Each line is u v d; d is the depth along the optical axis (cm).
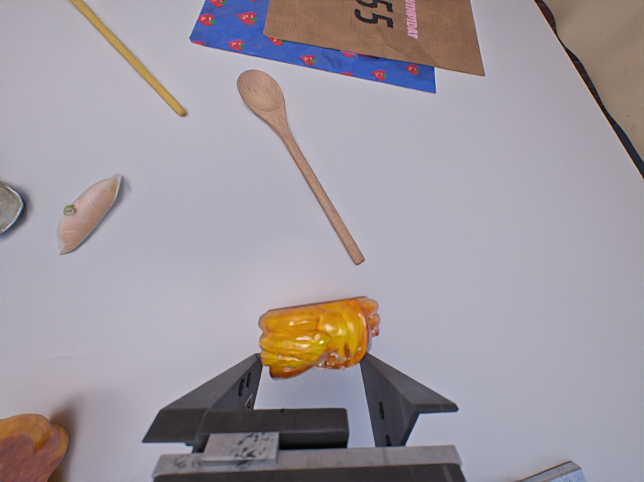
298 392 20.9
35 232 21.8
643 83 33.8
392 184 28.5
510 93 36.2
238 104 29.0
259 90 29.3
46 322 19.9
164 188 24.7
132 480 17.8
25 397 18.4
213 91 29.1
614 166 34.5
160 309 21.3
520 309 25.9
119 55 28.8
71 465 17.6
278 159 27.5
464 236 27.7
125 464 18.0
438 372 22.9
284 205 25.9
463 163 30.9
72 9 29.9
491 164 31.5
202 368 20.4
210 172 25.9
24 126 24.6
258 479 6.6
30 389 18.5
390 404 11.0
